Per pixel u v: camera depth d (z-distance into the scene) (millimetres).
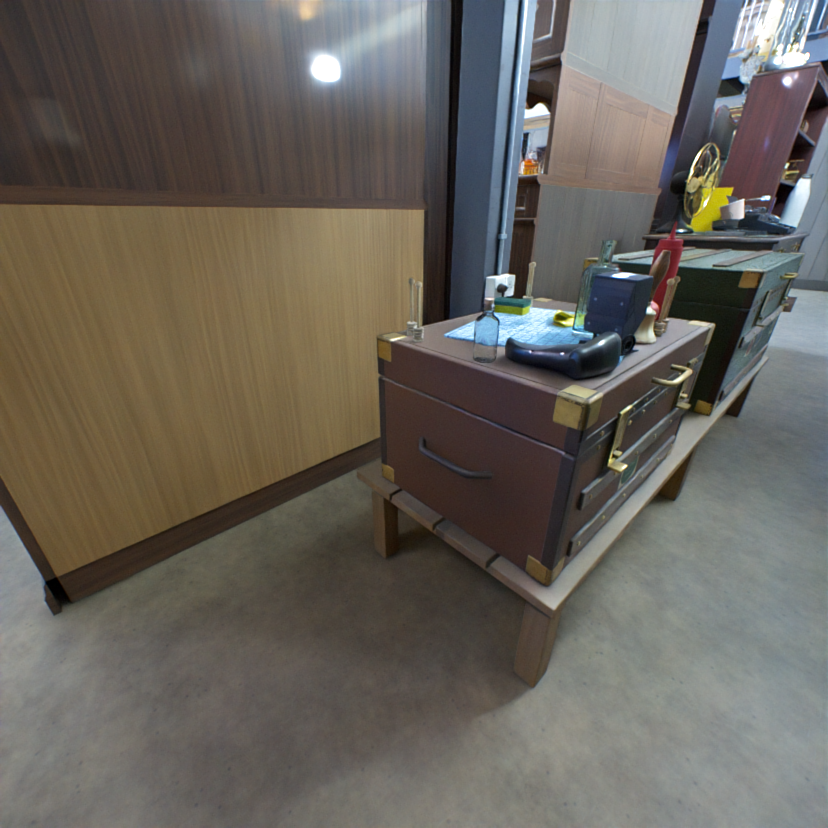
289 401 1185
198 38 778
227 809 634
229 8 795
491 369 632
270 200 965
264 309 1043
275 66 881
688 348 800
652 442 824
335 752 701
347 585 1018
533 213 1734
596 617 936
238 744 712
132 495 972
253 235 965
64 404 824
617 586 1015
